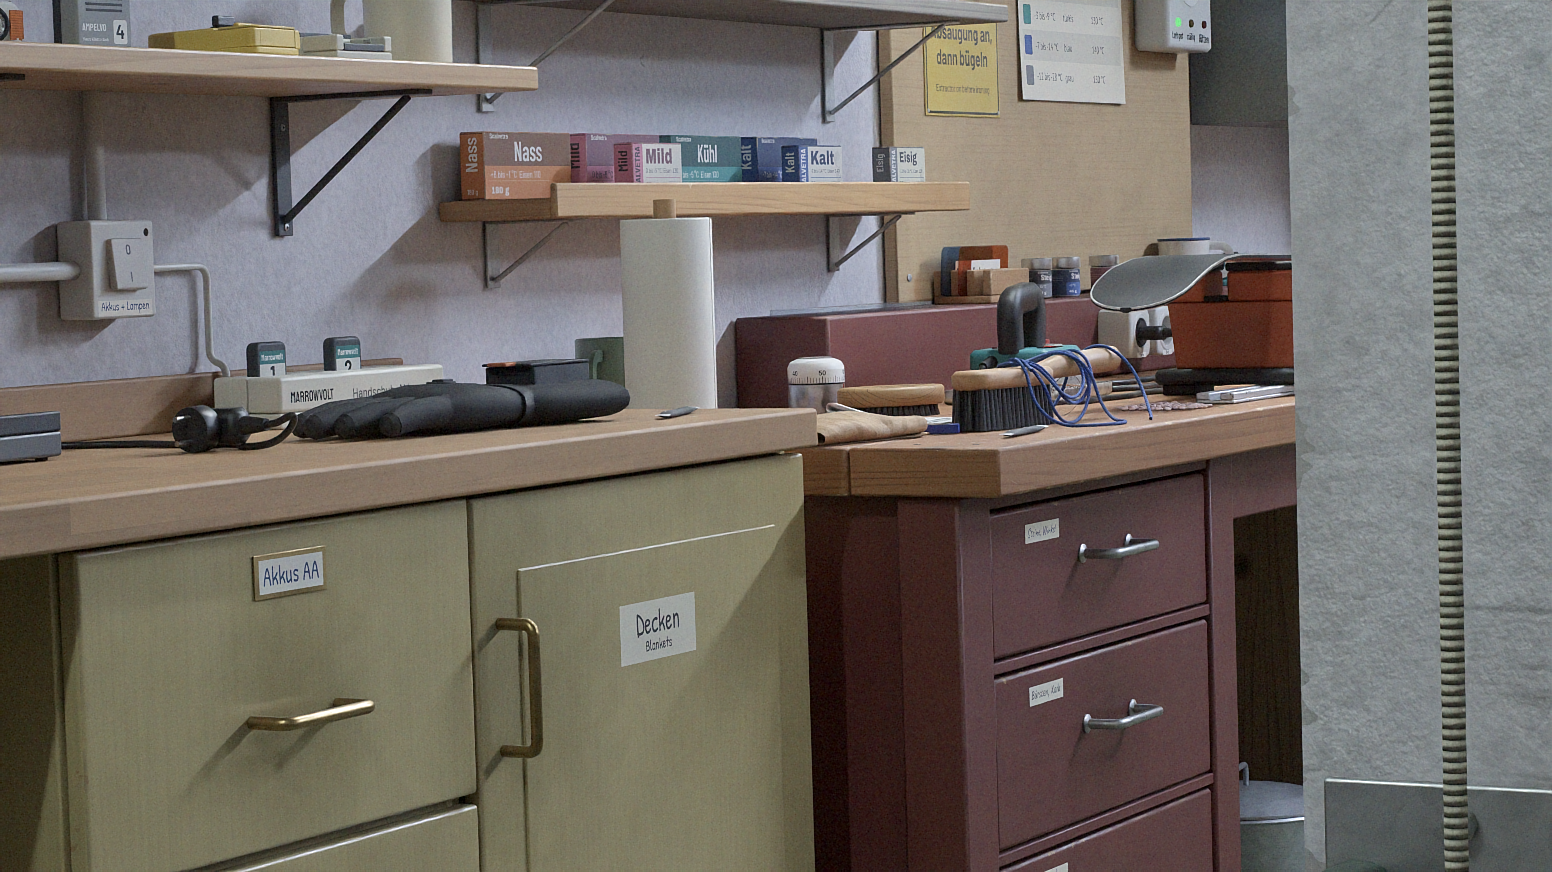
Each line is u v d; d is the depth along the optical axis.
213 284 3.129
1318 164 1.330
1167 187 4.963
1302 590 1.345
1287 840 4.569
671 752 2.932
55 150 2.946
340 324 3.295
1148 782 3.536
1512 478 1.301
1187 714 3.624
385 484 2.556
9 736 2.318
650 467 2.879
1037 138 4.586
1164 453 3.436
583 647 2.813
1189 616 3.626
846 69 4.169
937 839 3.184
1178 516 3.602
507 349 3.540
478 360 3.495
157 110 3.061
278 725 2.426
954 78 4.369
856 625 3.237
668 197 3.539
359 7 3.320
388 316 3.361
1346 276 1.328
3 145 2.890
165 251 3.071
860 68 4.200
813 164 3.870
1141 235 4.883
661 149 3.586
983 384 3.371
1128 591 3.492
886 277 4.248
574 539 2.806
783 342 3.900
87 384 2.952
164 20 3.069
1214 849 3.689
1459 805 1.243
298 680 2.490
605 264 3.701
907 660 3.187
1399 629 1.327
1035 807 3.303
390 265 3.364
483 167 3.422
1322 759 1.346
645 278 3.340
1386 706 1.331
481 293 3.499
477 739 2.691
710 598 2.988
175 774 2.371
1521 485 1.299
